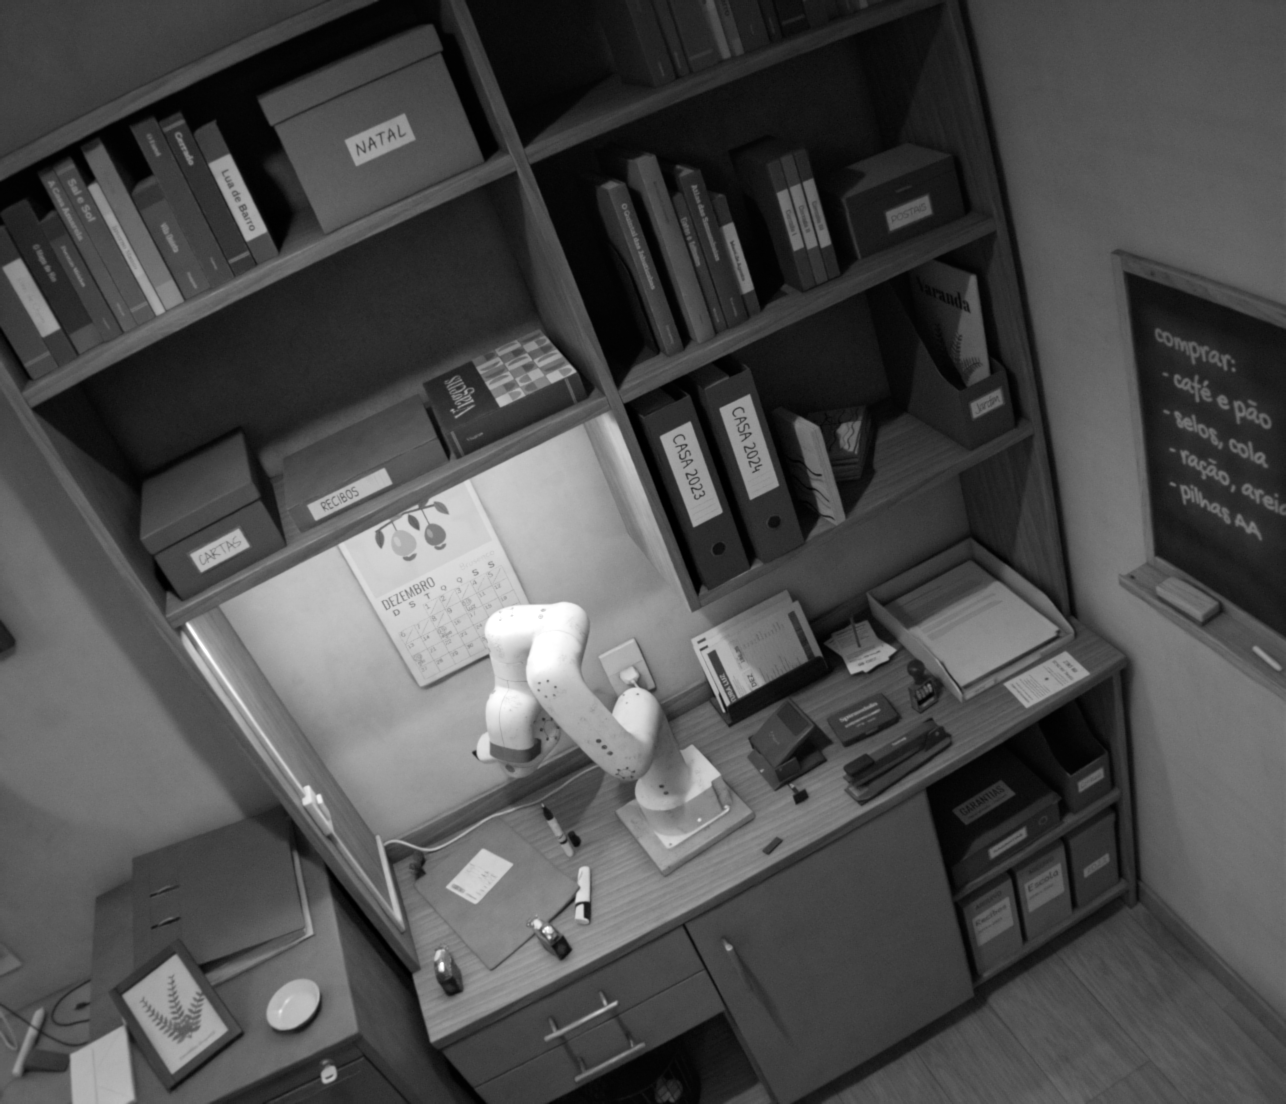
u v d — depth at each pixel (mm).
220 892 1747
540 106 1590
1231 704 1709
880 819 1885
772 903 1881
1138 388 1552
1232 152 1170
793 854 1840
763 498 1709
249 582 1479
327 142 1292
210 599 1468
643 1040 1926
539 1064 1860
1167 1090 2002
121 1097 1493
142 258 1286
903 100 1709
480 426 1528
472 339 1745
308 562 1813
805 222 1574
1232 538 1507
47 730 1766
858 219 1630
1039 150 1515
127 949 1771
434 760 2066
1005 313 1750
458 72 1417
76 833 1864
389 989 1773
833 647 2200
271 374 1654
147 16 1381
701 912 1824
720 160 1758
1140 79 1250
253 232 1325
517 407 1534
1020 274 1725
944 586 2227
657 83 1418
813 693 2135
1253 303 1240
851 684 2121
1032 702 1925
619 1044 1908
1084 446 1792
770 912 1889
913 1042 2292
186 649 1484
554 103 1572
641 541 1895
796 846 1846
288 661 1875
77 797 1837
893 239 1662
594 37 1604
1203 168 1228
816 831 1858
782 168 1528
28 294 1252
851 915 1972
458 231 1663
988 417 1812
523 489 1896
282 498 1642
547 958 1817
